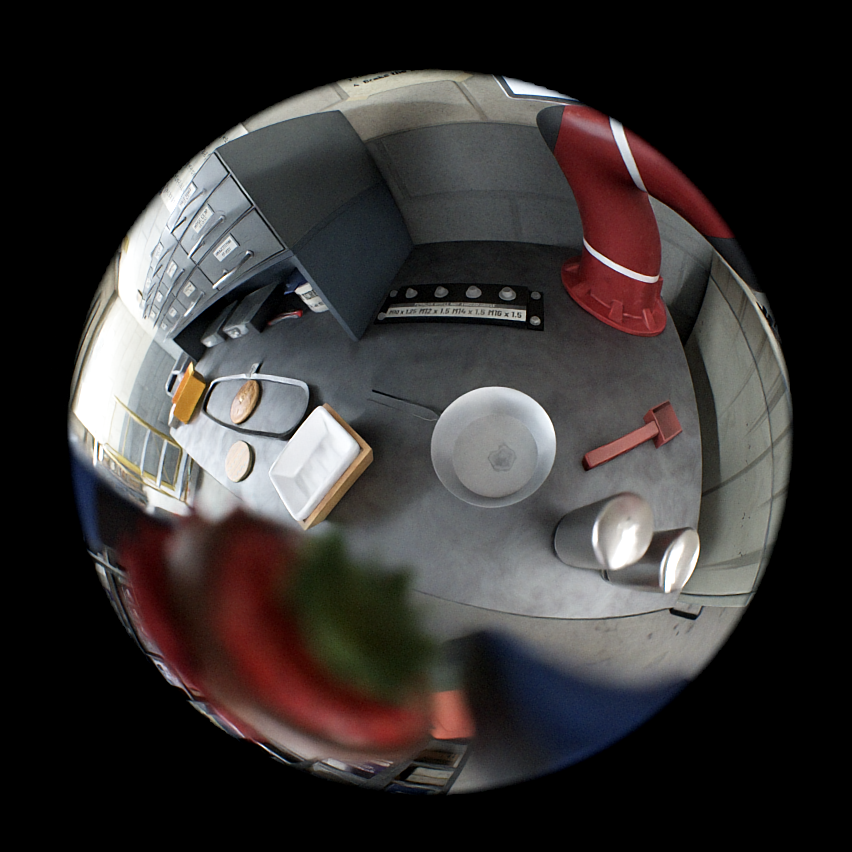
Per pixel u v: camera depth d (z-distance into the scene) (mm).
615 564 103
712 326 213
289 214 193
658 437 214
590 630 741
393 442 317
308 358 426
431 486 286
